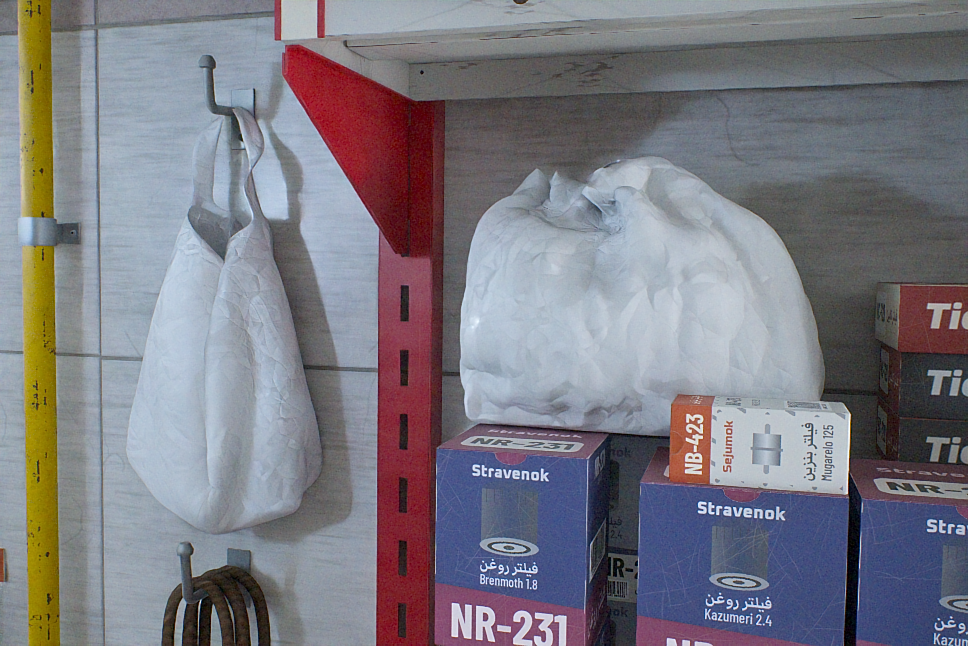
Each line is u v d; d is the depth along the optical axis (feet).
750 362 1.672
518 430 1.852
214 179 2.617
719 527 1.535
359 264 2.508
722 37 1.831
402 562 2.523
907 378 1.807
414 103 2.332
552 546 1.619
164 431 2.420
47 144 2.651
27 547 2.706
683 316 1.667
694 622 1.554
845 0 1.441
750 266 1.740
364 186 2.107
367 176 2.121
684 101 2.249
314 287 2.549
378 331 2.411
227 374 2.373
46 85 2.641
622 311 1.676
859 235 2.156
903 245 2.131
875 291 2.153
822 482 1.499
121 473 2.760
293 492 2.431
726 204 1.791
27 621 2.885
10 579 2.895
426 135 2.346
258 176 2.579
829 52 2.067
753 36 1.820
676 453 1.564
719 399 1.618
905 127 2.116
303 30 1.693
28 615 2.718
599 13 1.547
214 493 2.392
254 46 2.561
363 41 1.952
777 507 1.509
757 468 1.526
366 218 2.495
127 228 2.705
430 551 2.409
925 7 1.653
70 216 2.759
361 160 2.087
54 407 2.710
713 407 1.540
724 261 1.723
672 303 1.665
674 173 1.845
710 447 1.545
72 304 2.774
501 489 1.639
